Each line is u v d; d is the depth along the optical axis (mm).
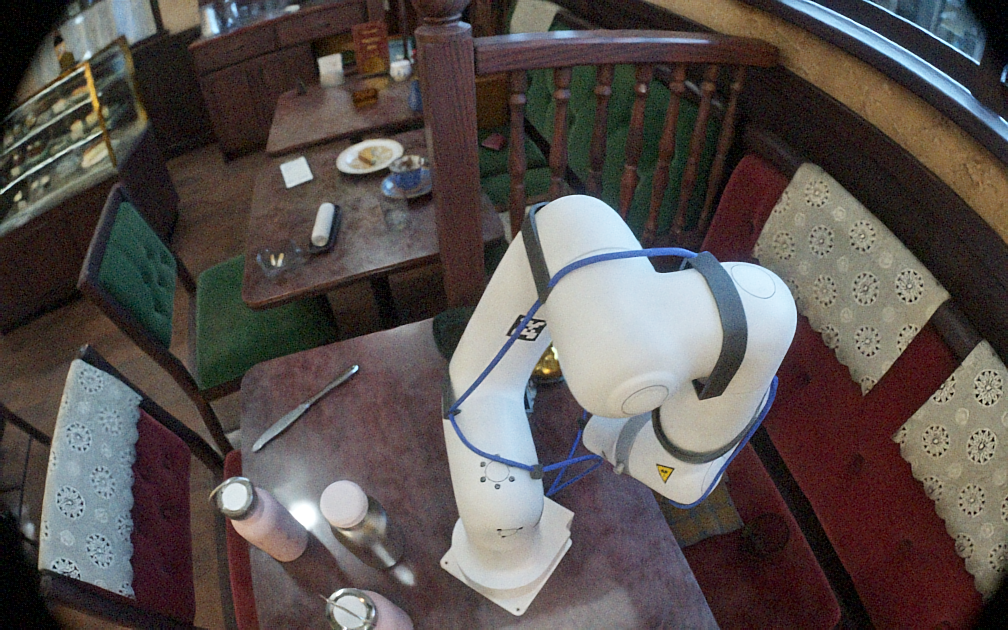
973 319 513
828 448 747
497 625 541
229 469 913
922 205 573
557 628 537
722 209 958
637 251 286
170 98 2500
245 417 740
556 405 769
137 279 958
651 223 1015
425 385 793
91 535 463
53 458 470
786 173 787
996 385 427
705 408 331
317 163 1293
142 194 1772
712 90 797
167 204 2072
